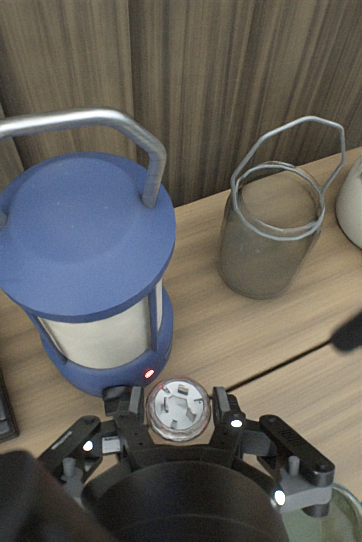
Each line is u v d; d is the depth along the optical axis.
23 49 0.279
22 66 0.290
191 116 0.402
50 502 0.065
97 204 0.202
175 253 0.396
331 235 0.414
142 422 0.259
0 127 0.149
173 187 0.485
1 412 0.296
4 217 0.195
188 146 0.436
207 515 0.119
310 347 0.362
